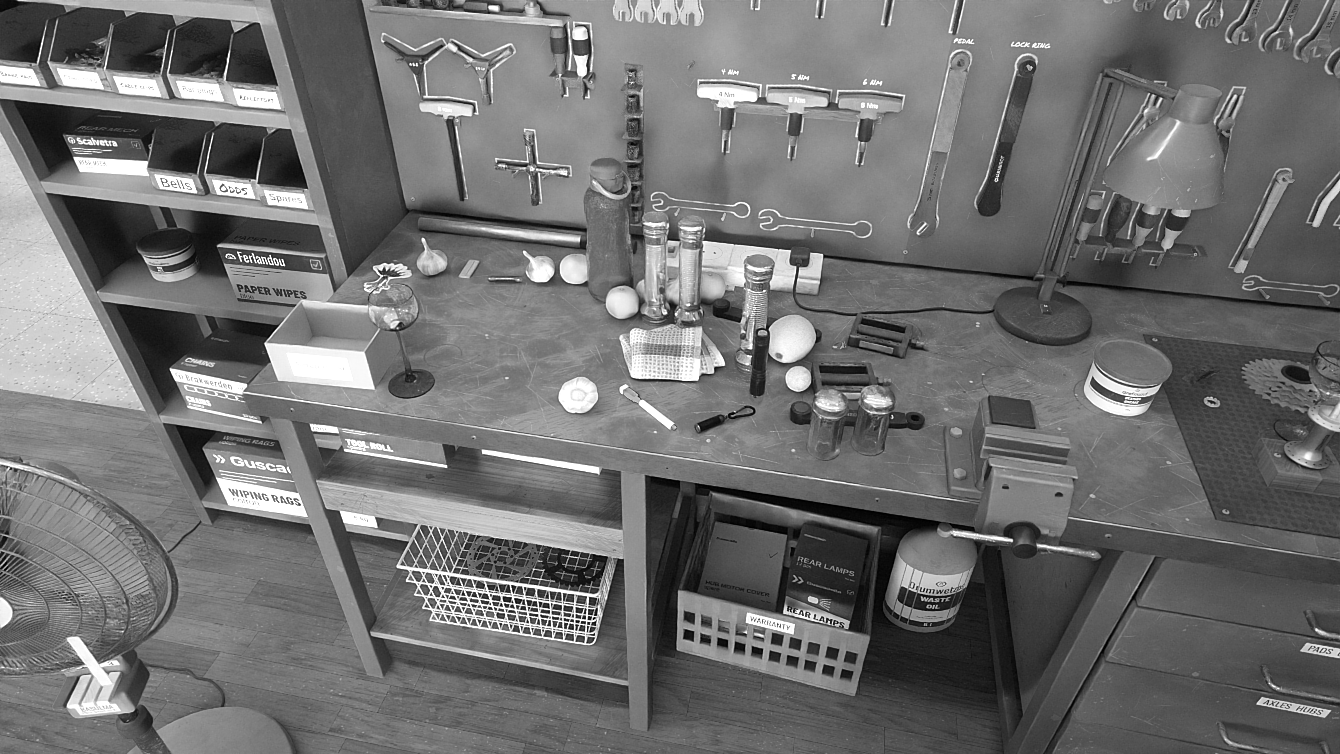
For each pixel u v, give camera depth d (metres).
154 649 1.931
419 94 1.607
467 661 1.903
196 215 1.923
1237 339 1.444
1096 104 1.369
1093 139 1.338
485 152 1.653
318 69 1.424
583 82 1.504
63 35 1.485
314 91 1.421
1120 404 1.281
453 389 1.337
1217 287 1.515
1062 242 1.522
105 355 2.768
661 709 1.815
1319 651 1.207
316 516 1.544
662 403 1.312
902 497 1.174
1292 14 1.232
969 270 1.614
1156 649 1.276
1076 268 1.547
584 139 1.592
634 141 1.570
